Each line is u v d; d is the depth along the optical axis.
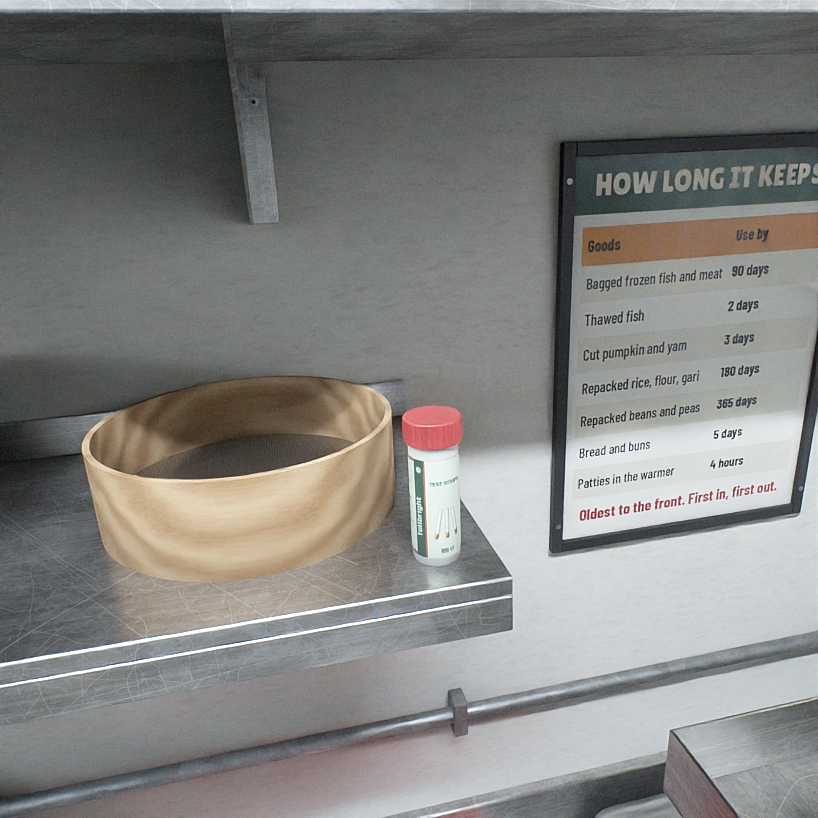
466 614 0.371
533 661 0.758
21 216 0.509
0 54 0.437
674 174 0.608
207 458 0.515
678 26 0.451
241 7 0.257
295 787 0.740
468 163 0.569
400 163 0.557
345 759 0.743
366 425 0.513
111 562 0.403
